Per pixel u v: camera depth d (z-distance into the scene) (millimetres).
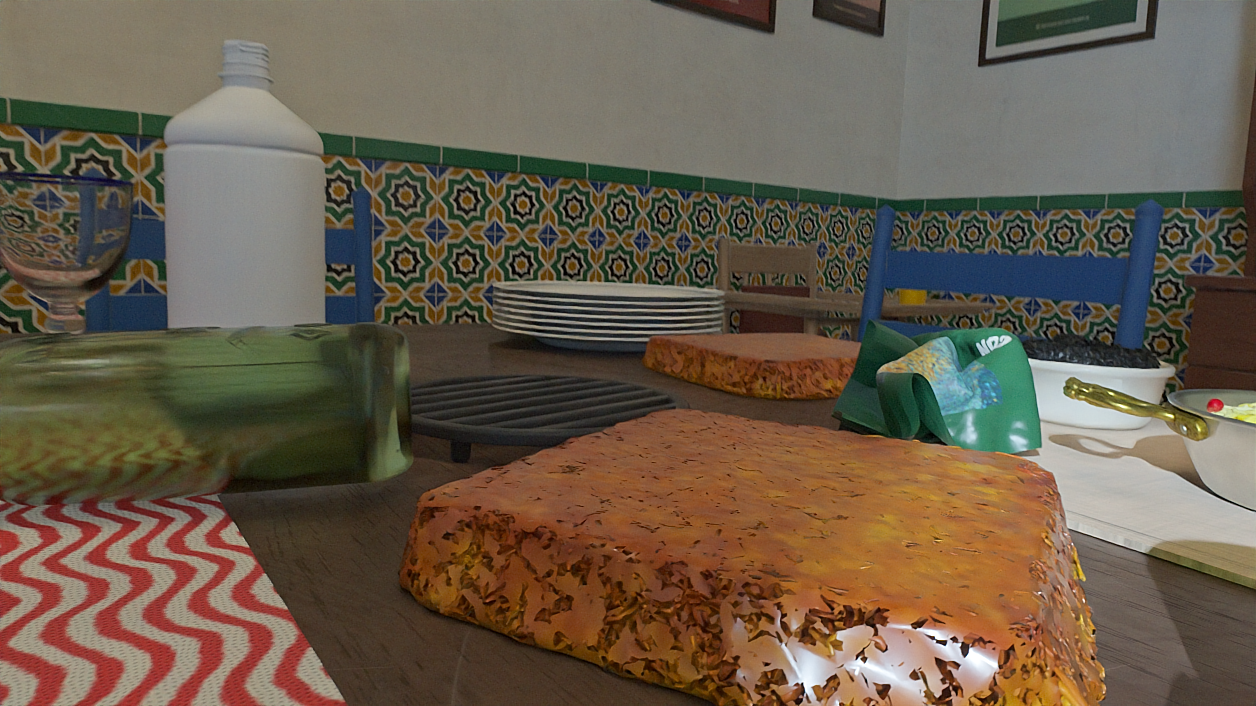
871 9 2652
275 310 486
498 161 1920
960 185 2659
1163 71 2152
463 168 1878
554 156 2028
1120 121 2247
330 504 317
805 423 511
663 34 2180
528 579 216
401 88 1779
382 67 1749
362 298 1257
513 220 1971
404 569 237
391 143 1764
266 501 317
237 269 473
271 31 1610
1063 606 202
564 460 289
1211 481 358
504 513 228
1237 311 1656
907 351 465
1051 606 195
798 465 295
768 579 190
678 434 339
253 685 184
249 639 205
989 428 413
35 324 1431
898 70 2786
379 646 207
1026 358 427
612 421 421
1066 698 167
